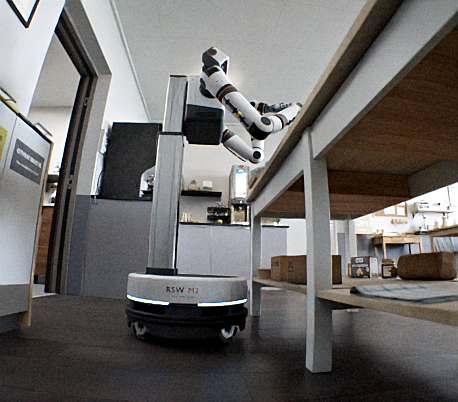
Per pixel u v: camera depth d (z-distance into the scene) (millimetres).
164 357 833
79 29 2044
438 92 471
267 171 1311
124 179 2558
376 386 585
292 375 698
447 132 618
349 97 615
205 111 1274
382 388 571
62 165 2397
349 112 617
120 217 2360
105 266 2257
